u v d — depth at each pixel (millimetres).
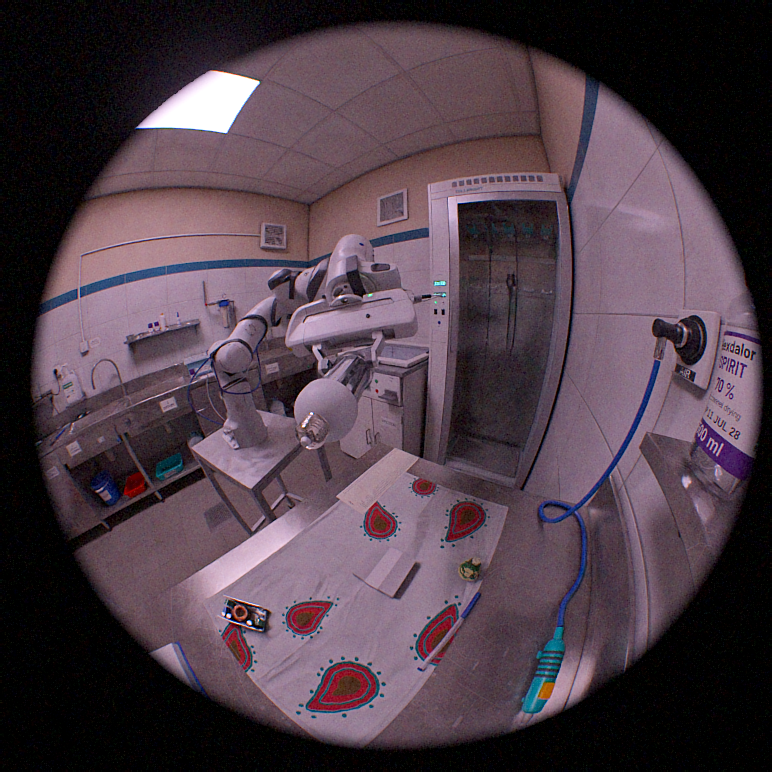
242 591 165
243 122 401
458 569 232
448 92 413
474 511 353
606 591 99
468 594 198
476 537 296
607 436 323
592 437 407
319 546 282
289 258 2123
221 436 663
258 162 922
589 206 354
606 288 374
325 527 322
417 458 521
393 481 446
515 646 100
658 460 73
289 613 157
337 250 328
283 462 596
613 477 247
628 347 274
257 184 1252
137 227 524
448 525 329
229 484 1290
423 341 1842
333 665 94
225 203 1189
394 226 1599
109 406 646
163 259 911
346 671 88
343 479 450
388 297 286
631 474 192
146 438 1048
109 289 509
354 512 362
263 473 515
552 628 104
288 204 1803
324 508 366
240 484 468
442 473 467
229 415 588
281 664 76
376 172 1441
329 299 330
